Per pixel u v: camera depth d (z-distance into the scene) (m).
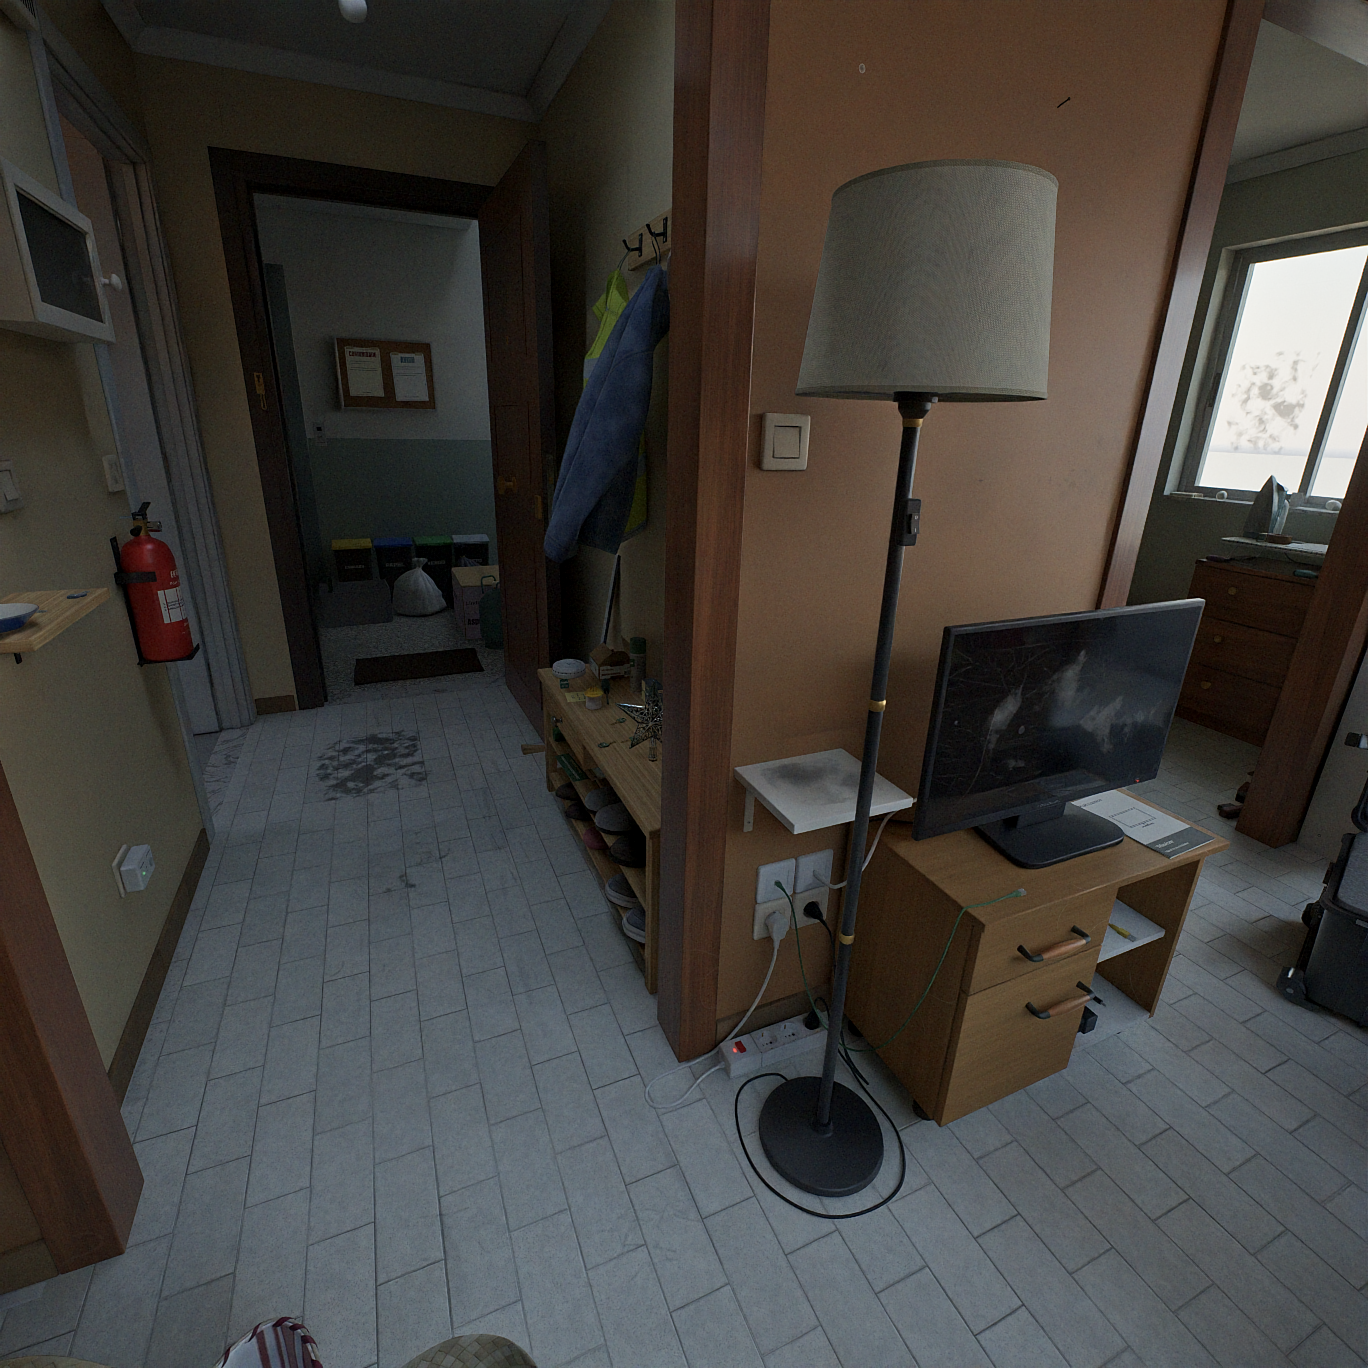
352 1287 1.041
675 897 1.336
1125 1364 0.973
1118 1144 1.284
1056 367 1.263
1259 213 3.068
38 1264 1.019
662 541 2.043
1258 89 2.420
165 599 1.677
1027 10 1.028
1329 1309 1.038
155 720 1.784
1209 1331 1.011
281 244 4.231
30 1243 1.013
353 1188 1.178
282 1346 0.799
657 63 1.725
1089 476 1.383
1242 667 2.965
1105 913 1.235
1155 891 1.448
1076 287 1.224
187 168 2.390
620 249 2.096
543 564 2.475
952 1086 1.214
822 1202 1.178
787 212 0.982
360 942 1.736
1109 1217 1.162
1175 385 1.383
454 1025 1.506
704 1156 1.248
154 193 2.295
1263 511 2.997
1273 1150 1.277
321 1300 1.024
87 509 1.510
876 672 0.978
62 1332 0.973
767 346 1.033
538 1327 1.001
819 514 1.161
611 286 1.941
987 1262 1.095
